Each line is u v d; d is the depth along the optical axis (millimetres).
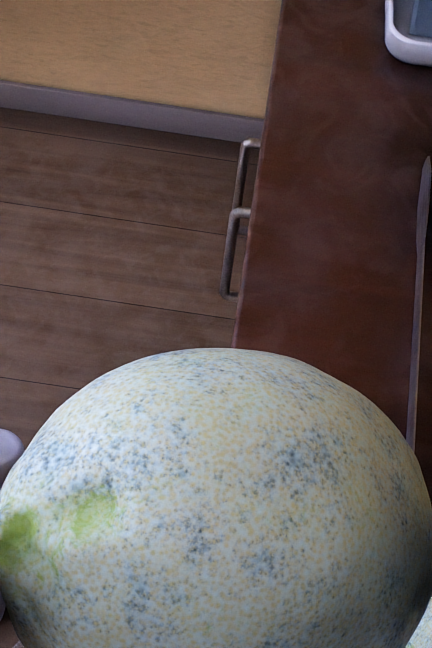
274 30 1584
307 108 606
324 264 546
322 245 552
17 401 1462
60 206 1657
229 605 176
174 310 1567
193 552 175
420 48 620
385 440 205
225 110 1721
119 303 1566
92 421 188
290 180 575
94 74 1693
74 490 181
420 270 524
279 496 181
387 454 203
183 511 176
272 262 544
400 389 508
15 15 1619
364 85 621
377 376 511
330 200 570
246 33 1594
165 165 1722
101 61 1671
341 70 626
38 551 181
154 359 203
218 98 1703
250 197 1699
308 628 182
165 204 1677
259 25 1580
